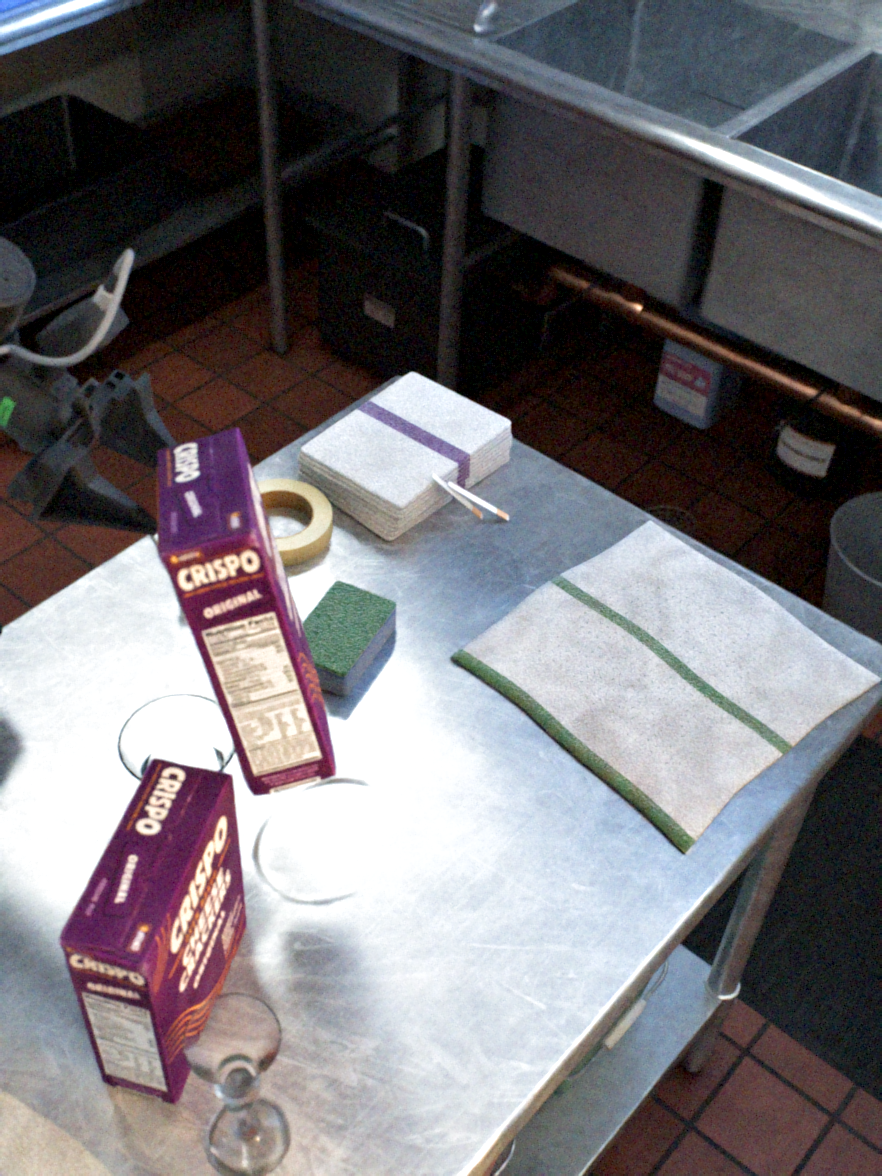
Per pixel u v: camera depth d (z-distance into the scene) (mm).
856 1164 1915
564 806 1228
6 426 938
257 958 1111
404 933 1132
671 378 3026
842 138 2502
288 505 1491
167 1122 1014
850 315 2189
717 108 2682
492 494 1521
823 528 2843
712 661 1352
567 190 2441
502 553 1455
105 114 3033
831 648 1368
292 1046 1060
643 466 2963
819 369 2285
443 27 2406
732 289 2316
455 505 1506
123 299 3337
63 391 936
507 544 1465
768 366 2630
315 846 1189
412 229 2955
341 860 1179
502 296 2967
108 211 2907
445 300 2708
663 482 2928
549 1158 1666
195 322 3280
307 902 1149
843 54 2390
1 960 1102
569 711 1299
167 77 3543
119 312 911
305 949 1118
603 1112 1708
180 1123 1014
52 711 1283
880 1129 1951
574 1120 1700
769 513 2870
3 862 1166
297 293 3382
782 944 2151
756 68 2579
